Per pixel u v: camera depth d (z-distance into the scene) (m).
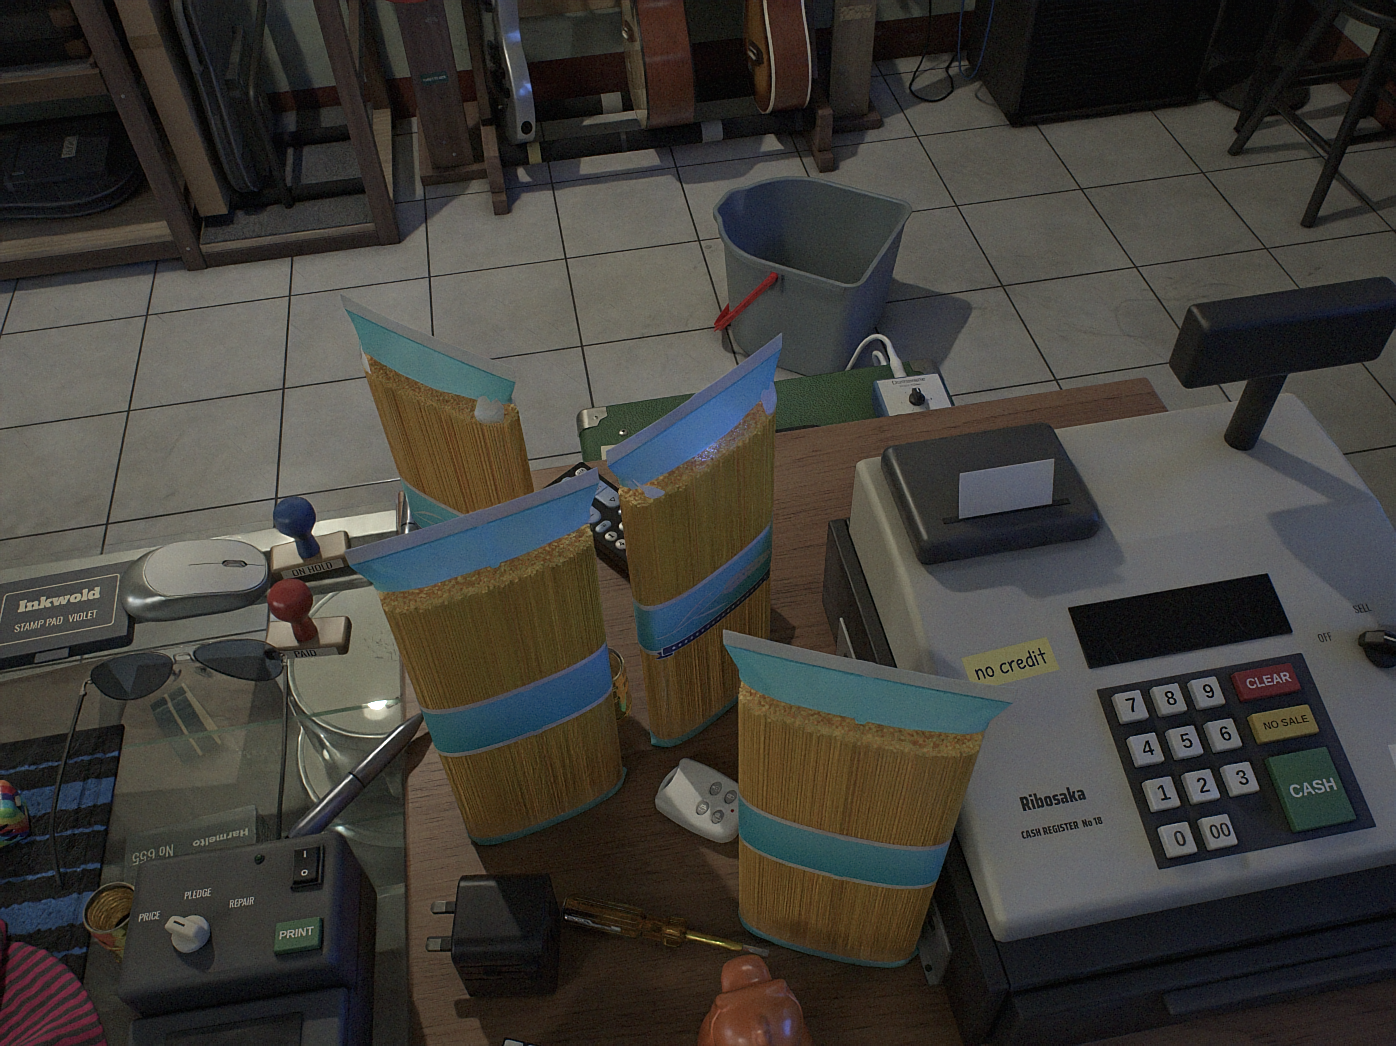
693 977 0.716
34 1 2.309
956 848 0.661
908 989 0.707
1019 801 0.636
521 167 2.912
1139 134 2.935
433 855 0.772
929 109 3.037
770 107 2.760
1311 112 2.980
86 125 2.752
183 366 2.459
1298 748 0.652
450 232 2.743
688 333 2.485
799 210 2.435
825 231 2.450
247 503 2.203
